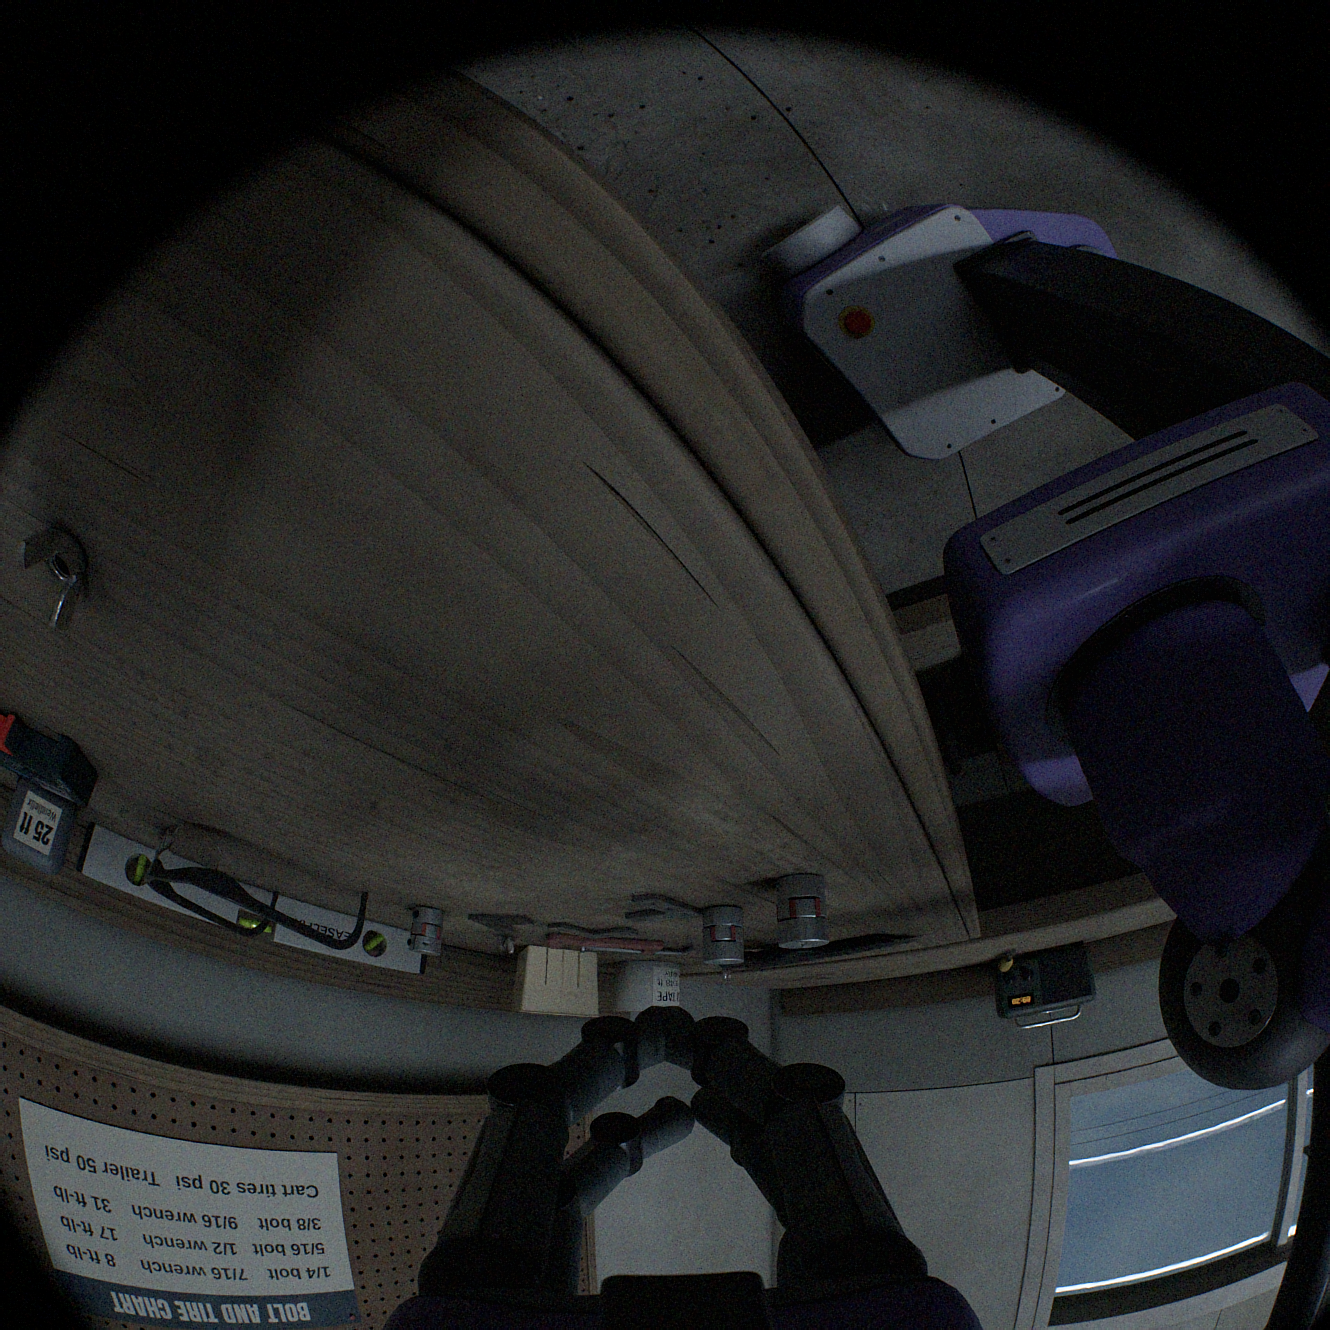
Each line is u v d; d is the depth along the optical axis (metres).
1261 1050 0.081
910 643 1.004
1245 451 0.067
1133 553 0.124
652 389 0.054
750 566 0.087
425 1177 0.457
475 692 0.121
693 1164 0.950
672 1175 0.883
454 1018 0.613
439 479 0.063
